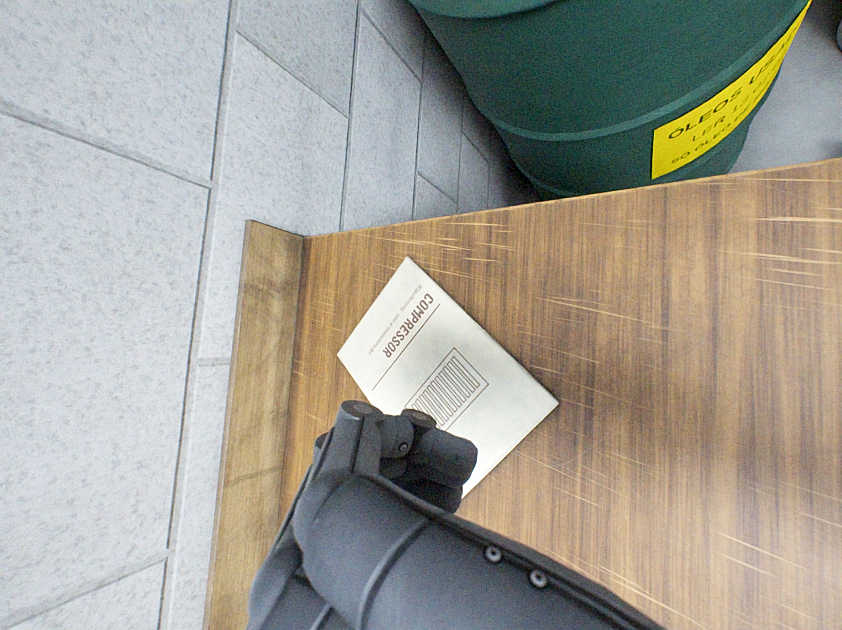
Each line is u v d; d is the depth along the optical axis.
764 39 0.471
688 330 0.245
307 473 0.127
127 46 0.329
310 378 0.449
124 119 0.328
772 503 0.215
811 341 0.212
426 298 0.360
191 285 0.379
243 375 0.413
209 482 0.397
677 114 0.551
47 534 0.289
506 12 0.381
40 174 0.283
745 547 0.219
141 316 0.341
